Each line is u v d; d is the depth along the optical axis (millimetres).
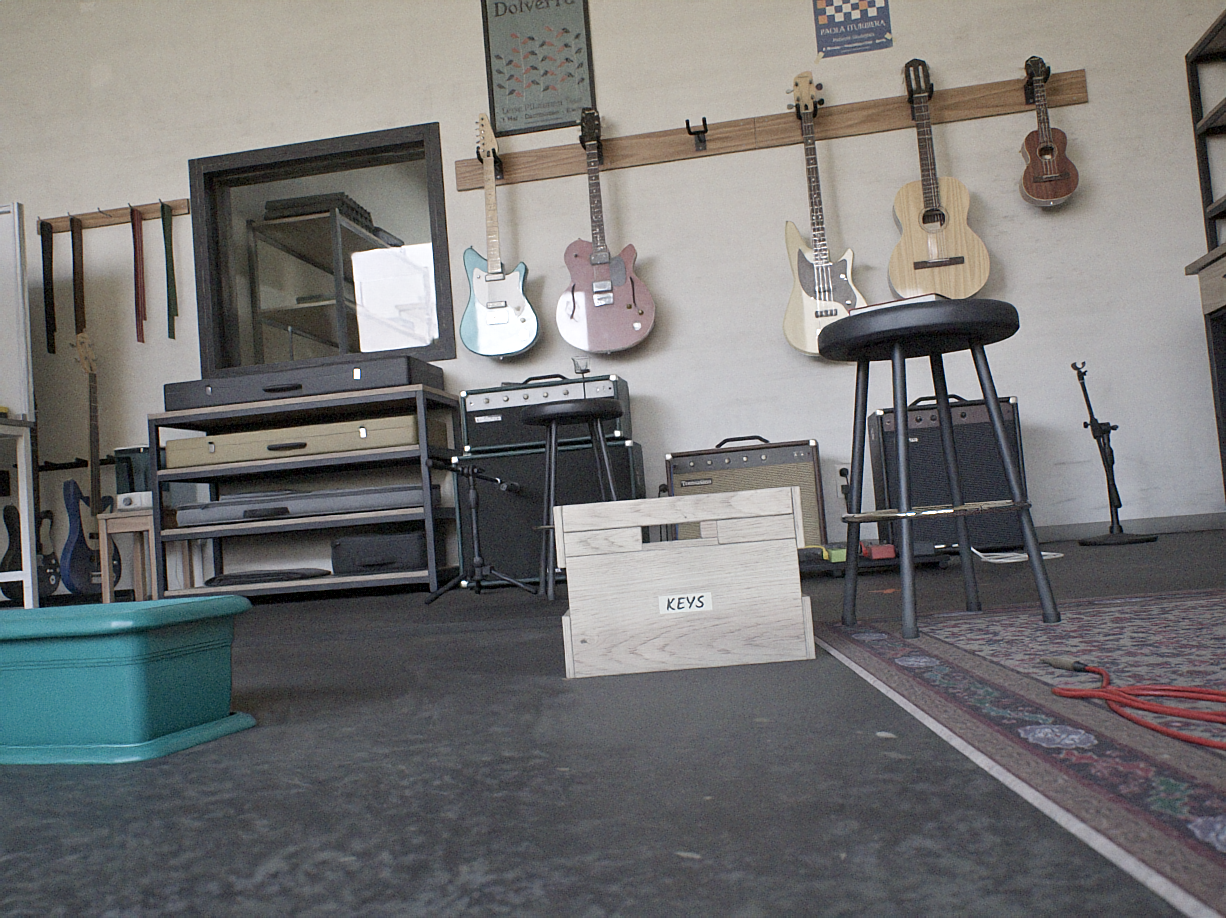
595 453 3355
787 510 1498
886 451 3631
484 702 1350
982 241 4046
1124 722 925
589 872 662
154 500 4114
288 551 4485
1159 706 955
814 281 3988
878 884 600
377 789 929
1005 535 3564
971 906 557
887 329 1618
